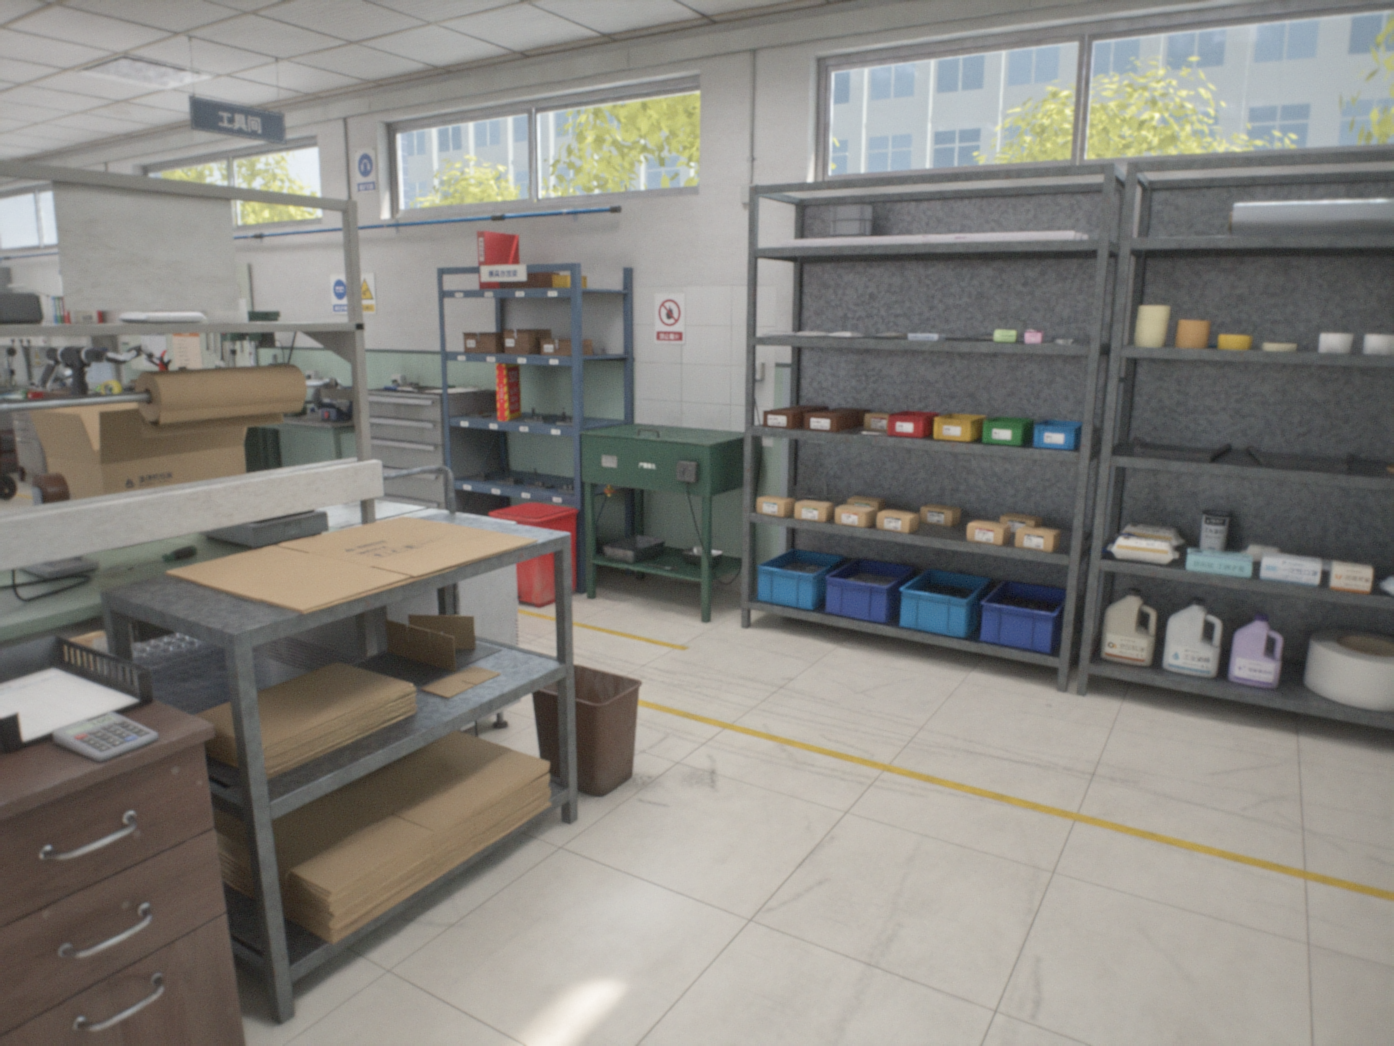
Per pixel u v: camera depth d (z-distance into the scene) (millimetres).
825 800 2810
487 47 4837
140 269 2006
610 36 4645
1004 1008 1945
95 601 1994
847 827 2660
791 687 3678
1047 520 4025
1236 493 3619
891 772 2987
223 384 2277
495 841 2382
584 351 4832
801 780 2933
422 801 2295
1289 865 2458
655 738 3219
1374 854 2503
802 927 2214
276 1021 1872
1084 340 3815
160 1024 1552
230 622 1741
